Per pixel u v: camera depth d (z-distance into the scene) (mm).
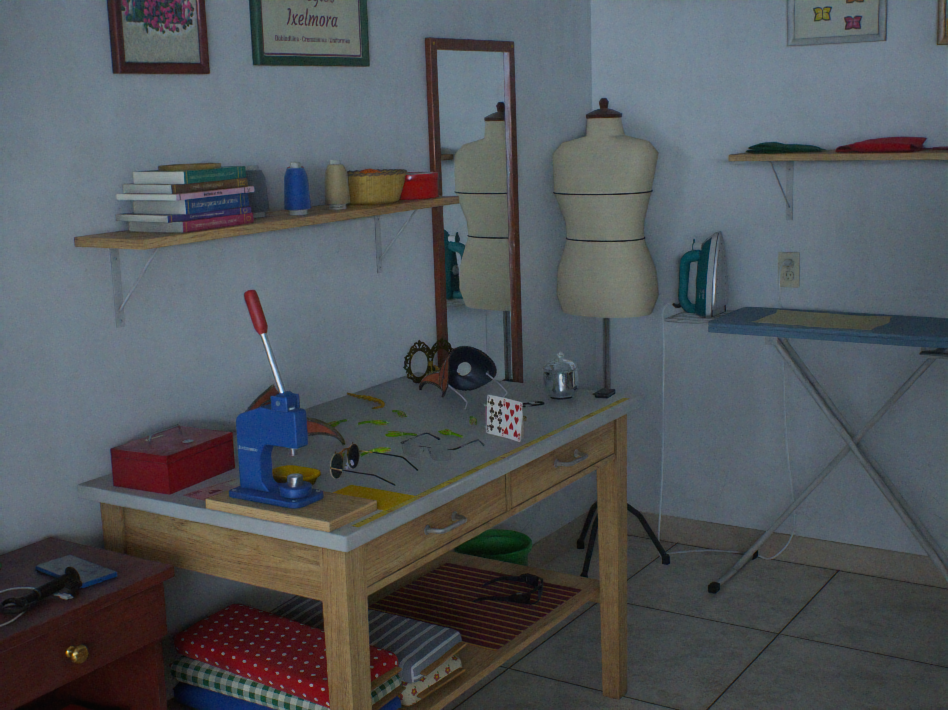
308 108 3095
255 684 2548
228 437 2624
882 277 3900
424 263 3559
